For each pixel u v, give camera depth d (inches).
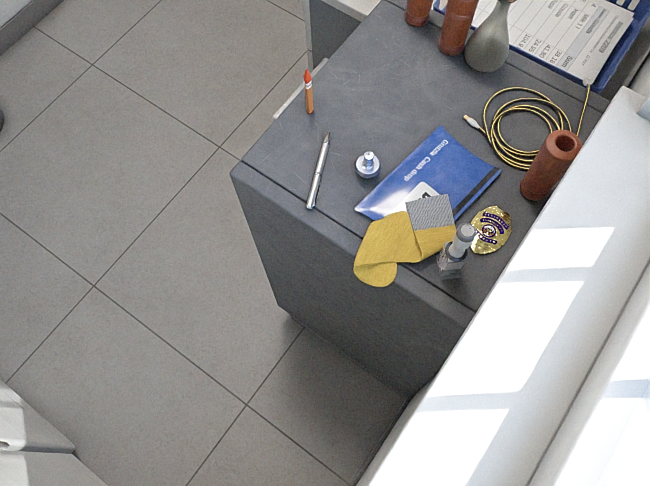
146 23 82.21
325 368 62.95
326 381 62.42
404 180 32.88
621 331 21.21
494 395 21.48
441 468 20.56
